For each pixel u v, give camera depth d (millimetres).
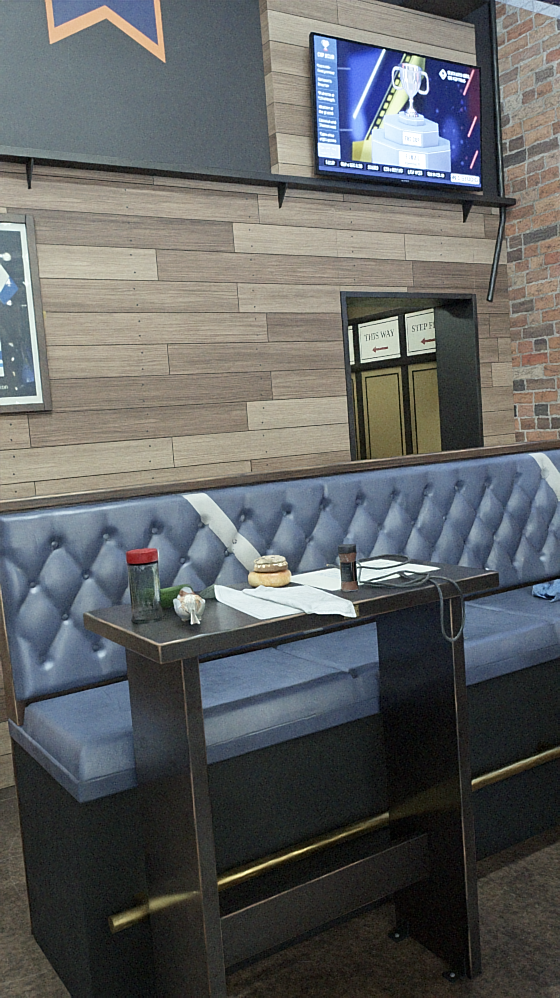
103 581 2473
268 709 2244
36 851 2401
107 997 2126
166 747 1852
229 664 2586
